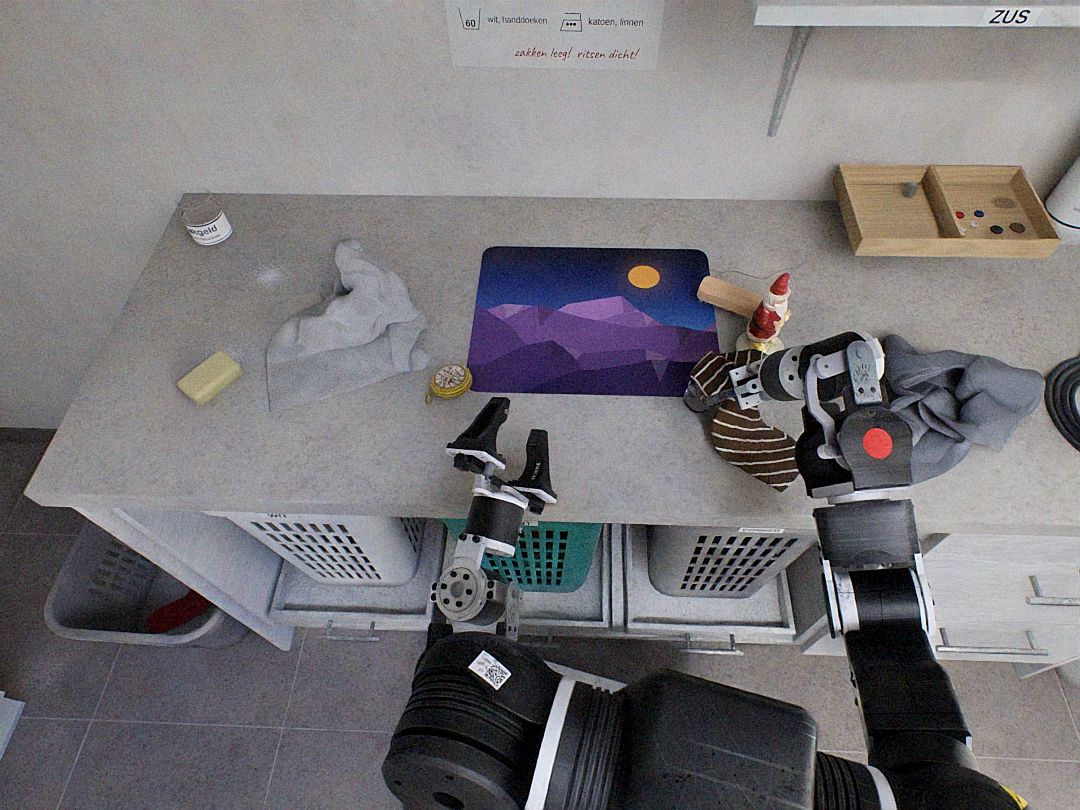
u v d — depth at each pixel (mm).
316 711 1539
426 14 904
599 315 989
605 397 910
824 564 580
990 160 1057
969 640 1303
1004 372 834
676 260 1050
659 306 996
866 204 1019
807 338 962
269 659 1606
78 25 935
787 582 1461
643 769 368
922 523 808
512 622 634
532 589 1473
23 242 1293
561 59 948
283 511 855
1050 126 1004
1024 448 855
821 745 1482
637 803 359
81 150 1110
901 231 984
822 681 1556
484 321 986
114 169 1139
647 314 988
